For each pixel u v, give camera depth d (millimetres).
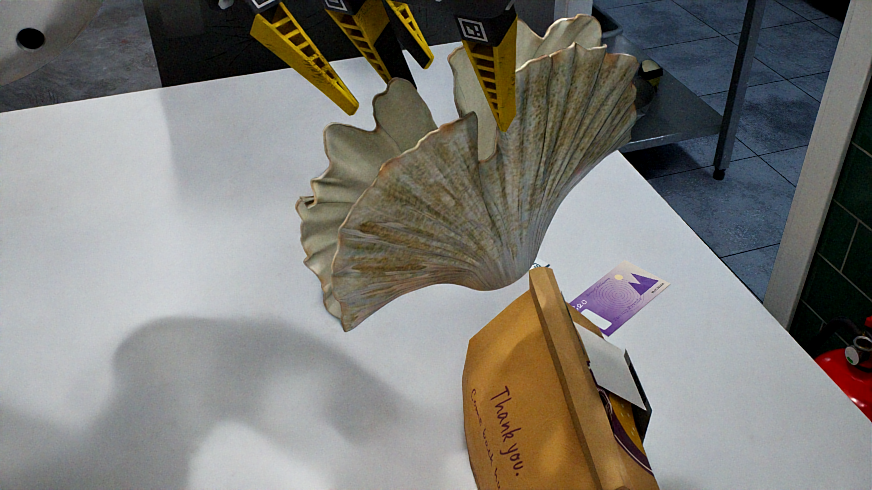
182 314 1123
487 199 618
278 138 1470
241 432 965
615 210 1283
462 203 596
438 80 1626
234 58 1884
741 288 1138
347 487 903
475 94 620
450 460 928
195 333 1094
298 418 979
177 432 967
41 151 1455
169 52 1830
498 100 526
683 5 4131
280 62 1924
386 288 618
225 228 1270
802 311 1426
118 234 1264
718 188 2908
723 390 998
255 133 1486
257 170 1392
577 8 2149
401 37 667
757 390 996
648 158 3066
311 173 1382
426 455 934
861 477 898
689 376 1016
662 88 3058
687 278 1156
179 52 1837
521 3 2034
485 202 616
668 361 1036
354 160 590
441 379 1021
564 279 1160
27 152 1453
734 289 1136
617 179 1348
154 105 1574
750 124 3237
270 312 1122
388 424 969
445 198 584
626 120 667
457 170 573
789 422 958
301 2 1860
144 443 956
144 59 3799
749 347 1052
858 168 1237
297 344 1074
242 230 1265
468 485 902
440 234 605
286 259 1208
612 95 624
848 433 944
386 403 994
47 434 969
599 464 628
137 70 3714
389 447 944
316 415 982
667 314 1101
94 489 909
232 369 1042
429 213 584
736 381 1008
